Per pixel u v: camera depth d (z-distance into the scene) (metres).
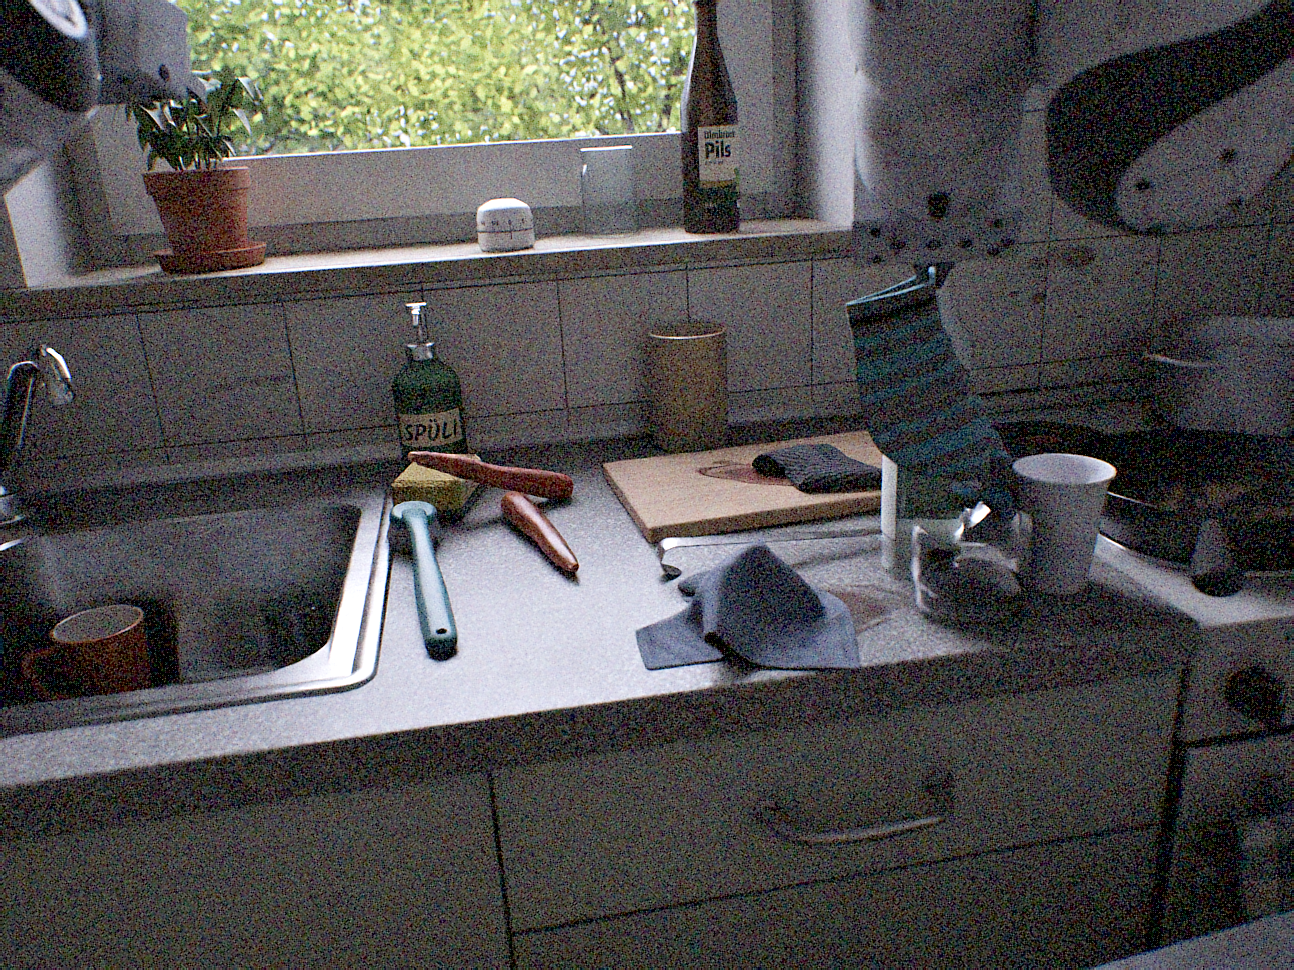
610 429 1.225
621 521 0.965
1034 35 0.480
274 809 0.654
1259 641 0.741
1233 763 0.766
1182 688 0.753
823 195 1.289
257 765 0.630
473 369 1.180
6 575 0.991
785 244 1.174
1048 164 0.452
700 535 0.918
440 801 0.673
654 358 1.141
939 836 0.755
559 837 0.698
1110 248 1.267
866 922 0.769
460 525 0.978
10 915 0.646
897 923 0.775
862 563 0.844
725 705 0.675
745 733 0.697
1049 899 0.794
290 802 0.655
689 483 1.008
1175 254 1.285
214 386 1.136
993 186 0.560
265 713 0.670
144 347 1.111
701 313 1.205
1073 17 0.442
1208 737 0.762
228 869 0.662
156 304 1.099
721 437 1.166
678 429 1.149
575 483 1.077
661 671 0.694
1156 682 0.744
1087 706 0.740
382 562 0.892
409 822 0.674
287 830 0.661
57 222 1.171
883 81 0.497
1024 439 1.149
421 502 0.937
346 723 0.653
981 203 0.594
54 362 0.872
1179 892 0.799
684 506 0.948
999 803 0.755
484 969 0.723
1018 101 0.521
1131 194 0.429
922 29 0.459
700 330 1.189
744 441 1.187
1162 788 0.778
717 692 0.671
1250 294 1.321
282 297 1.119
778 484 0.989
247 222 1.164
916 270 0.679
